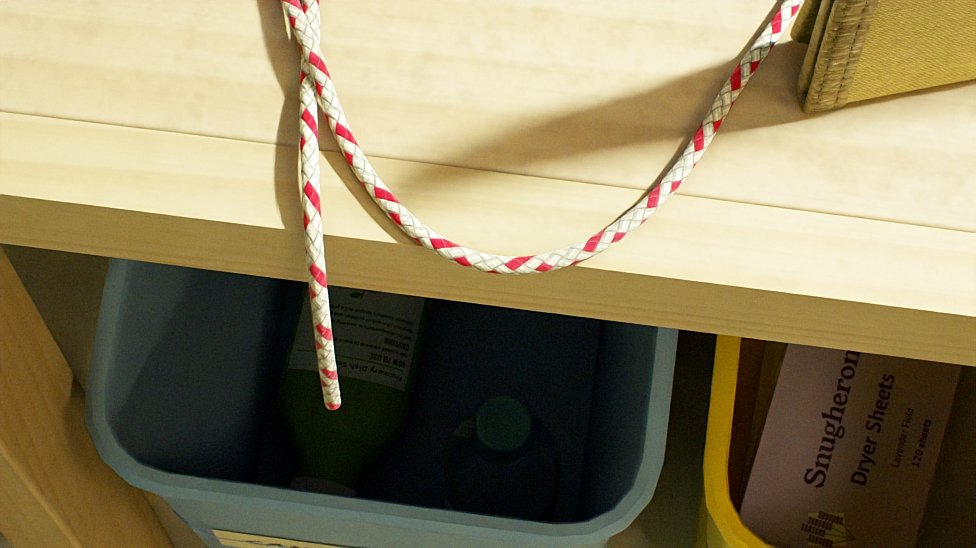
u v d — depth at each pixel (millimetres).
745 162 503
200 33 512
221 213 499
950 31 480
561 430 1411
